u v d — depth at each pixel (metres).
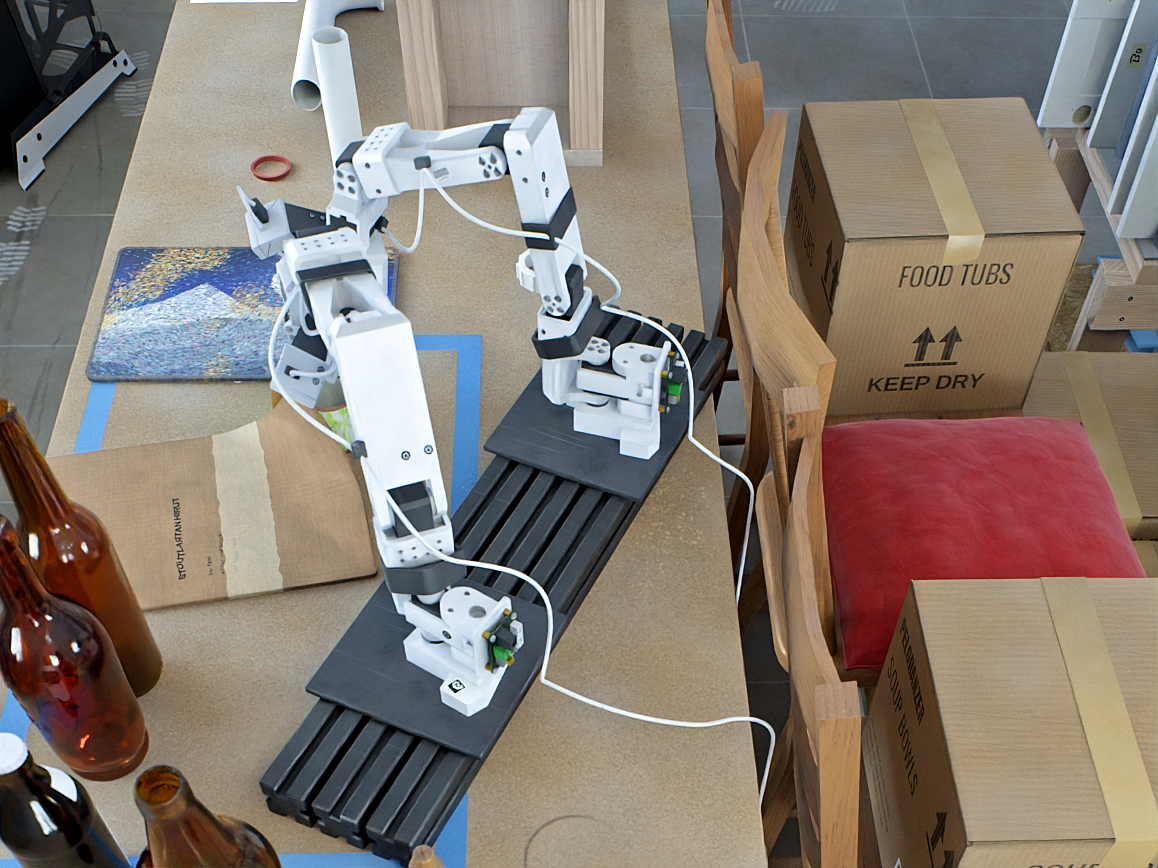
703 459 1.193
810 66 3.208
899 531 1.540
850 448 1.640
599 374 1.089
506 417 1.147
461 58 1.422
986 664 1.236
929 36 3.300
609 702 1.039
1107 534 1.555
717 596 1.103
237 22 1.588
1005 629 1.260
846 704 0.940
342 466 1.143
